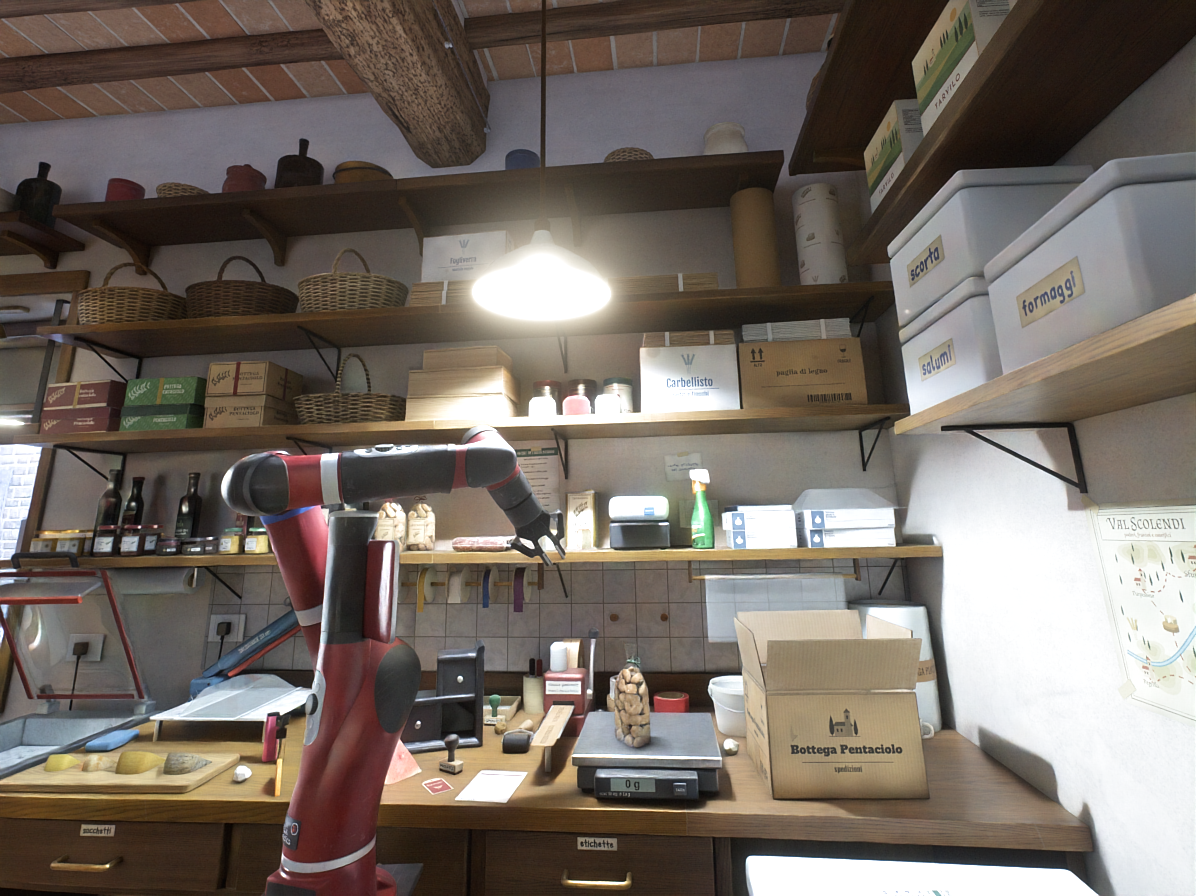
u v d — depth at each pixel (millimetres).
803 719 1205
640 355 1777
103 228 2161
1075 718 1091
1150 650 912
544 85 1660
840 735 1196
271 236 2209
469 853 1222
